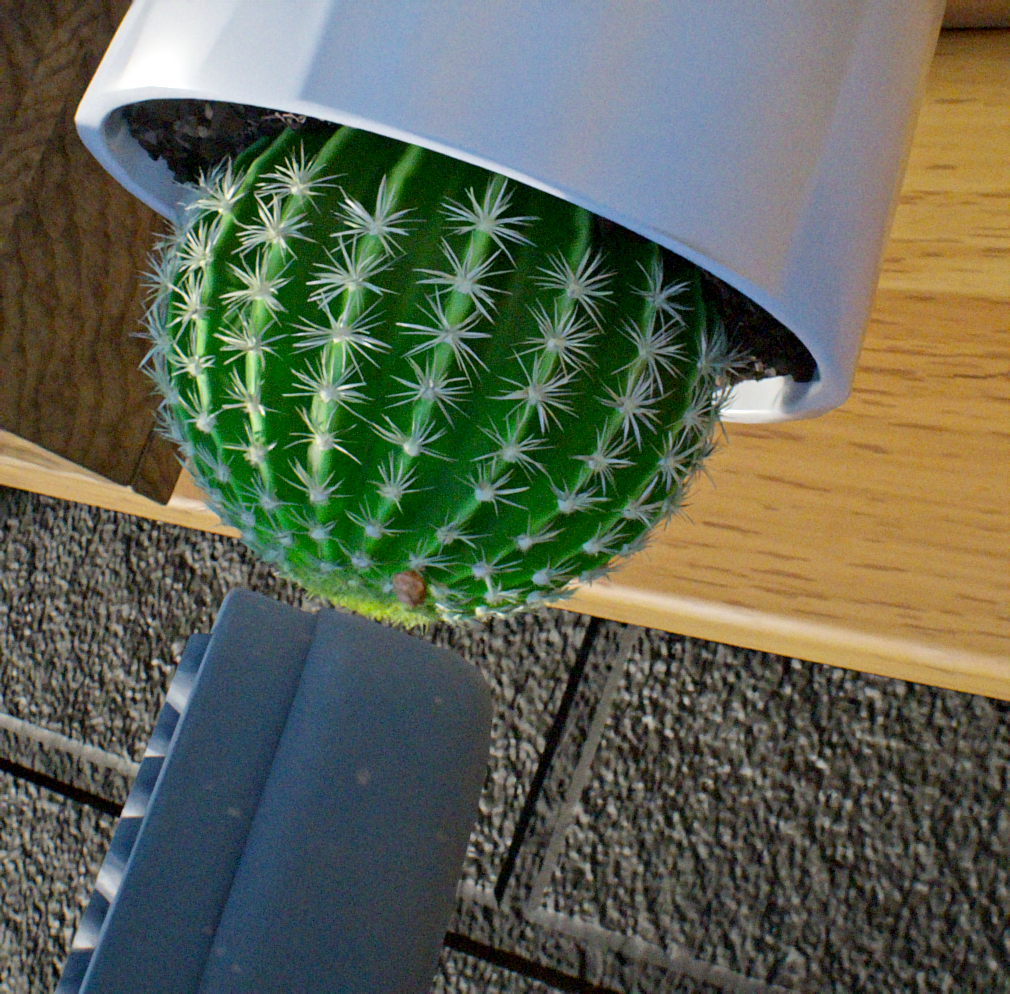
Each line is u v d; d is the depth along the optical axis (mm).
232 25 267
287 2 265
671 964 379
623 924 389
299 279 273
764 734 387
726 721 393
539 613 433
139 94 276
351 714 83
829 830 370
